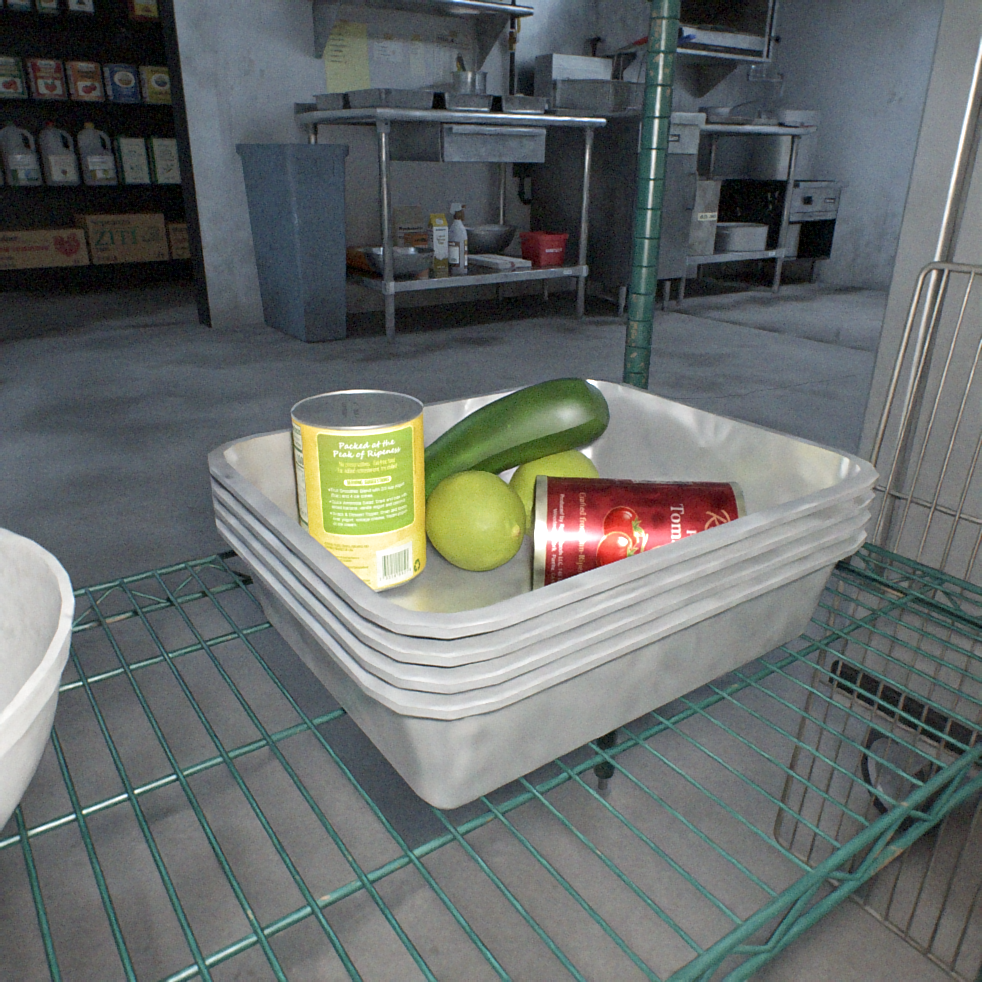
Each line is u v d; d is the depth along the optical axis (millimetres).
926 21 4411
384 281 3281
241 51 3367
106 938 816
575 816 974
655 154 725
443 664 310
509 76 4072
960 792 428
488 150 3348
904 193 4695
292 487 518
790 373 2993
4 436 2239
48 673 296
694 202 3892
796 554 421
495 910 852
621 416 626
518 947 812
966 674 482
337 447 443
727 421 548
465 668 321
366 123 3726
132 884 877
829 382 2879
